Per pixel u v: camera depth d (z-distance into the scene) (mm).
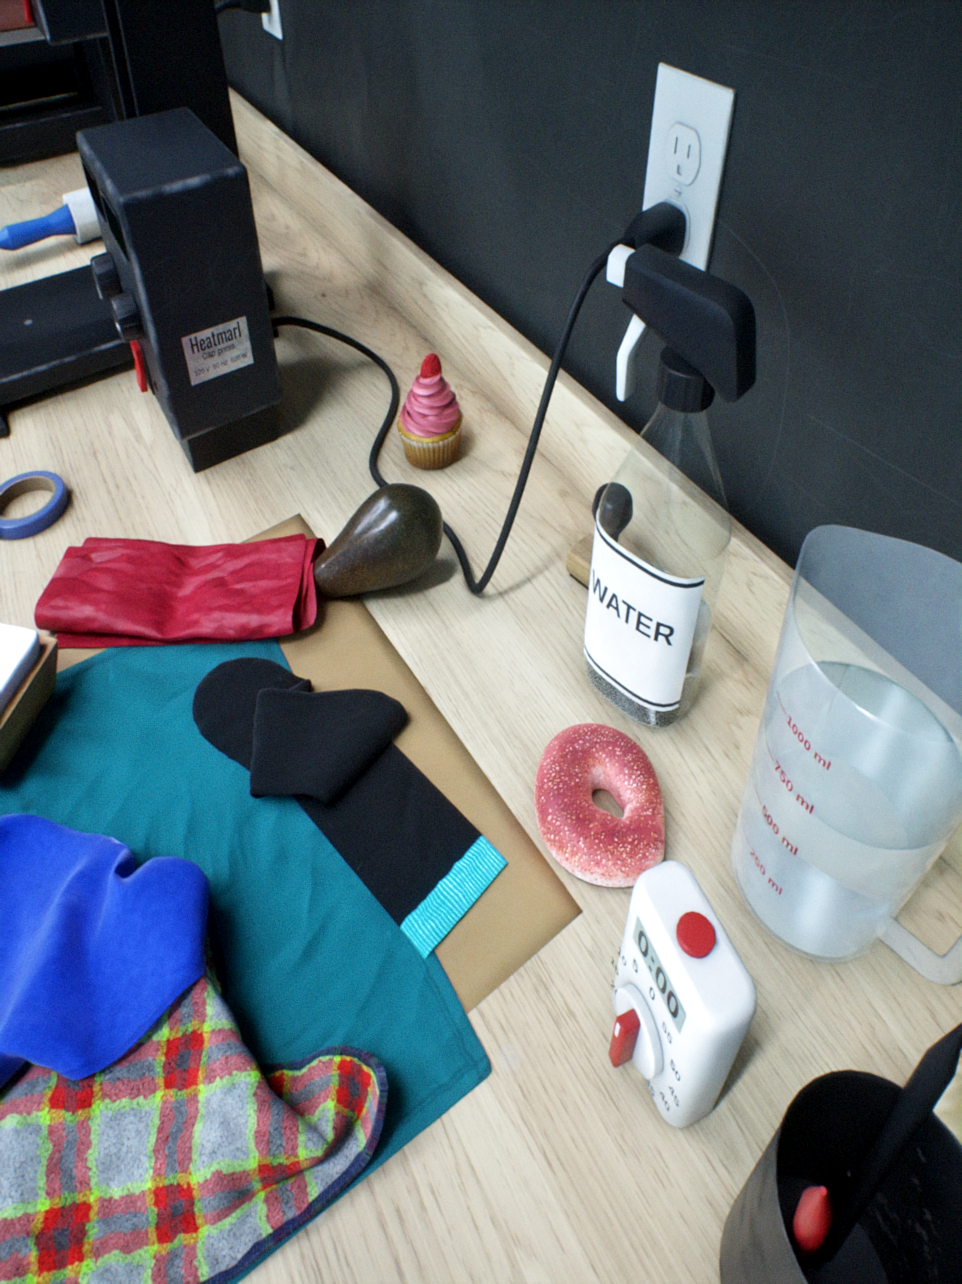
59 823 503
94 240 1085
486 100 708
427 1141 388
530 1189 374
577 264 667
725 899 464
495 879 475
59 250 1066
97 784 521
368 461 744
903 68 392
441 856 483
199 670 582
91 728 550
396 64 828
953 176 387
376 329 905
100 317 867
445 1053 413
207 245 633
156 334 644
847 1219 324
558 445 715
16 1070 389
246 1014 426
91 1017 392
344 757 513
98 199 663
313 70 1019
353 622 612
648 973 364
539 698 562
